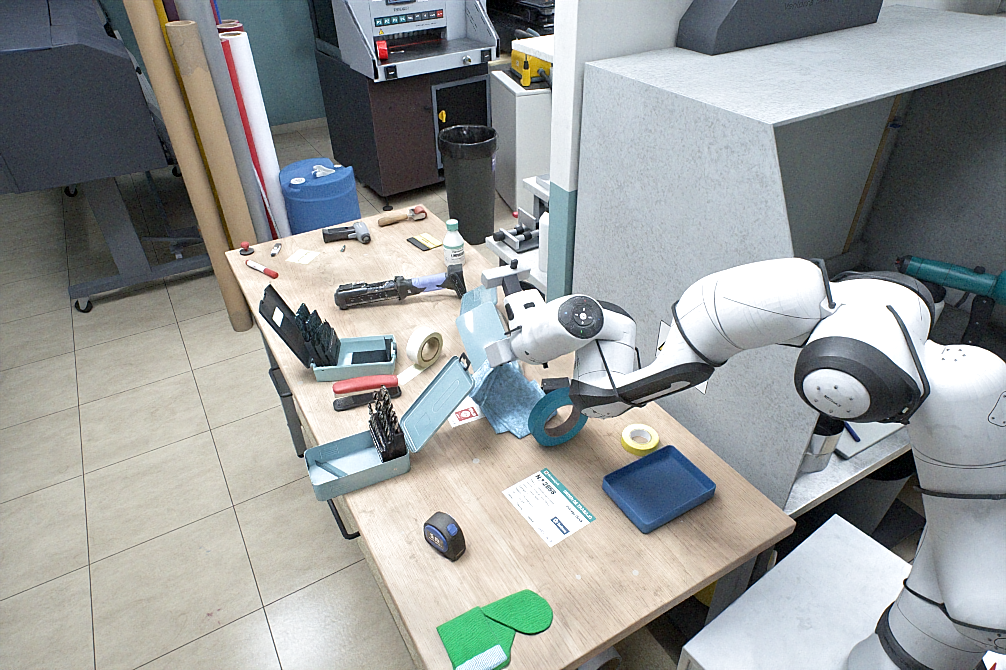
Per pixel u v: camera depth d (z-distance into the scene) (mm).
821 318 763
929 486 769
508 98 3827
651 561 1075
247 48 2803
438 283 1703
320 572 2072
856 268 1985
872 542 1226
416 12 3953
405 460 1224
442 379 1272
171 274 3425
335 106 4350
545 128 3852
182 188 4644
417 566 1077
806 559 1198
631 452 1269
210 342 3107
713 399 1285
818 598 1136
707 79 1184
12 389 2855
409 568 1074
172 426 2639
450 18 4092
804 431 1106
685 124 1123
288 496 2327
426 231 2080
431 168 4279
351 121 4196
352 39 3718
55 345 3115
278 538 2182
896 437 1405
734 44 1338
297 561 2107
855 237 1963
